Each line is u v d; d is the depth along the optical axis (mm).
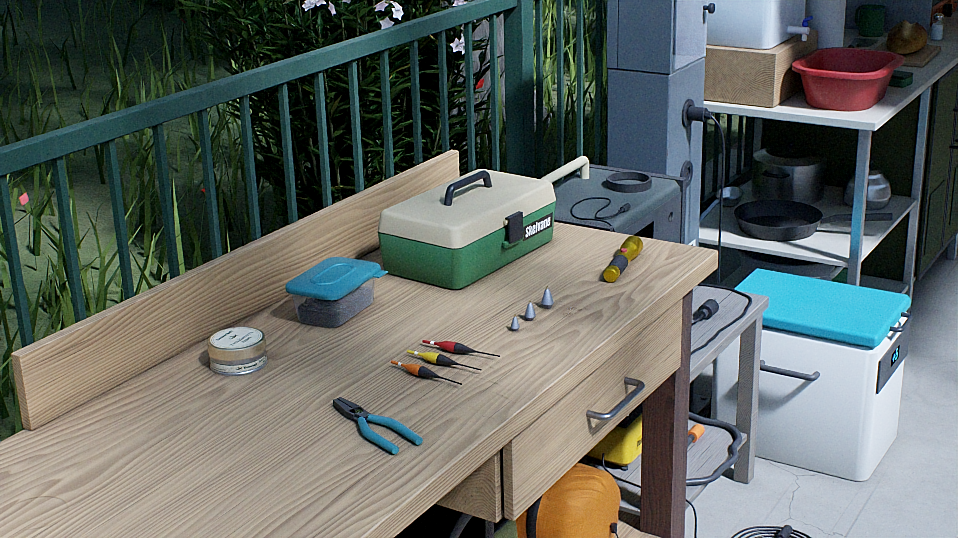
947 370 3864
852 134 4124
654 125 3252
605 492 2540
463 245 2336
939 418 3593
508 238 2453
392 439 1861
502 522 2347
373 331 2211
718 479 3328
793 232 3734
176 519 1681
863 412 3225
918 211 4075
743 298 3147
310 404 1969
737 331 3002
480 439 1854
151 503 1719
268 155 4259
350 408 1927
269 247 2298
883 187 3955
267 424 1913
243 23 4200
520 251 2501
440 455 1814
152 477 1781
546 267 2462
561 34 3725
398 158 4275
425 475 1765
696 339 2938
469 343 2155
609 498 2551
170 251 2547
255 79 2653
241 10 4116
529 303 2225
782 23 3594
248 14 4252
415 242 2376
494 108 3488
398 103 4486
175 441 1873
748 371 3195
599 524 2531
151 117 2429
